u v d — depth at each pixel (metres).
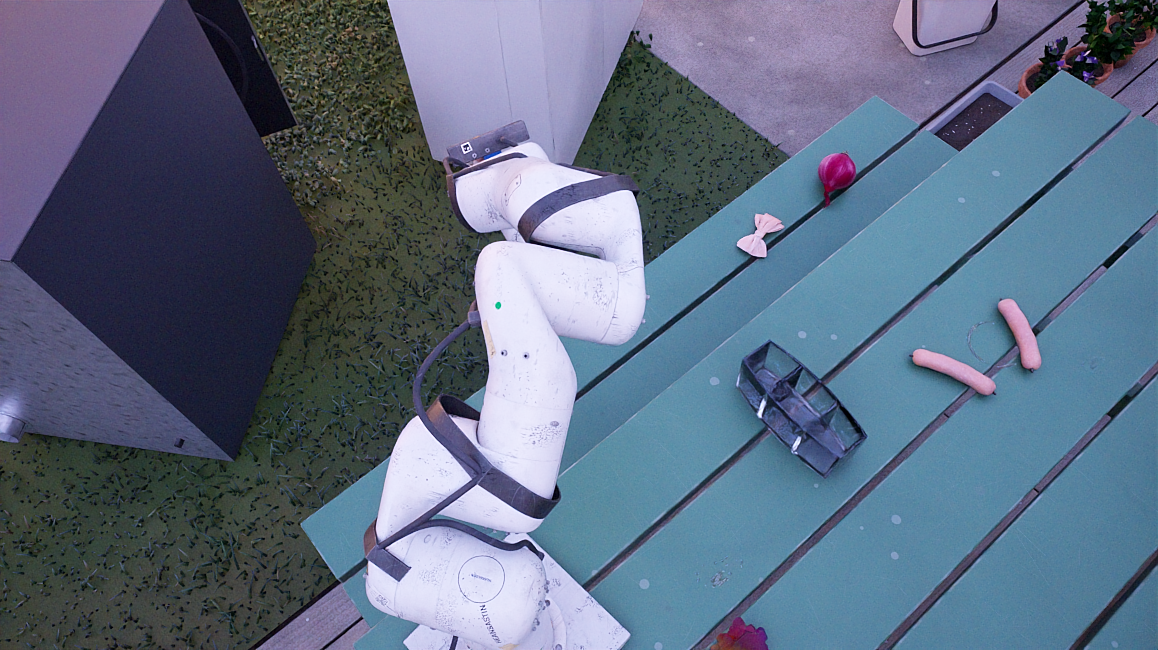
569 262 0.812
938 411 1.178
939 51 2.522
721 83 2.501
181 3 1.559
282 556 1.850
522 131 1.267
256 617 1.774
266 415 2.024
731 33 2.605
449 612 0.767
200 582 1.830
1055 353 1.214
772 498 1.127
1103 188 1.356
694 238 1.700
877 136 1.810
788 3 2.660
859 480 1.134
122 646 1.760
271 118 2.212
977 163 1.394
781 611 1.054
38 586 1.844
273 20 2.736
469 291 2.174
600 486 1.147
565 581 1.071
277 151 2.447
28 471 1.981
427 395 2.030
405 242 2.263
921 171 1.757
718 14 2.650
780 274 1.647
